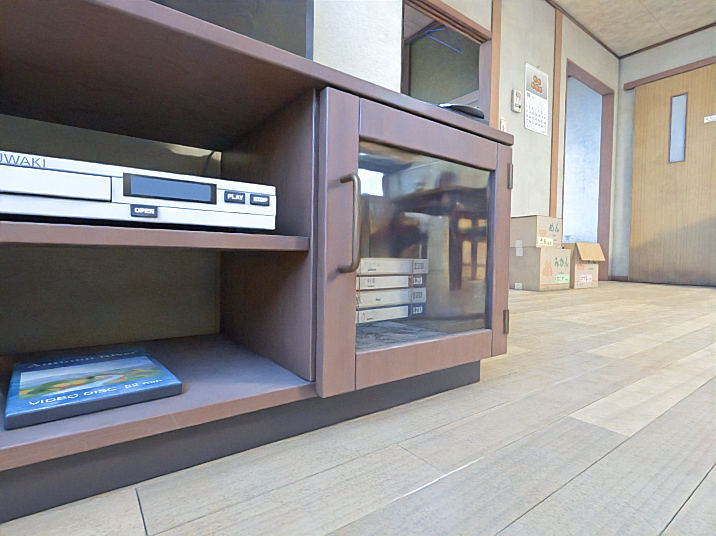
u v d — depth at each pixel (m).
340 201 0.426
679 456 0.415
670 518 0.314
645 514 0.319
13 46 0.349
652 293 2.572
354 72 0.911
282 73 0.392
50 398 0.338
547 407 0.547
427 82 4.493
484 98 2.770
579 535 0.293
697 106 3.508
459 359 0.560
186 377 0.444
